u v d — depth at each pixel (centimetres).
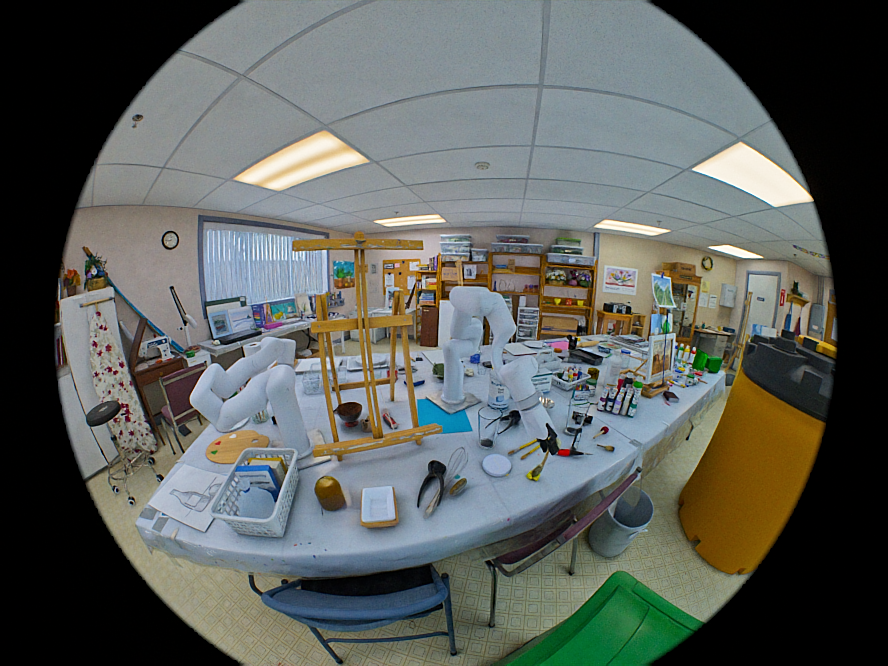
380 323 80.2
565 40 40.8
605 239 352.6
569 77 60.5
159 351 131.4
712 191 106.5
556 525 67.9
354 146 129.7
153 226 119.0
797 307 135.8
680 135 68.7
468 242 390.7
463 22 40.1
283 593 27.8
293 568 35.5
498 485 64.2
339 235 427.4
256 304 254.9
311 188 194.2
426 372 153.1
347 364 156.7
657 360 109.2
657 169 113.4
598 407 101.8
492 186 213.0
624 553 74.5
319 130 103.3
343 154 139.3
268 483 47.4
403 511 54.5
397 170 177.5
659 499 100.7
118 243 84.9
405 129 115.4
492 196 244.0
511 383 66.0
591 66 50.2
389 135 121.0
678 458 130.2
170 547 22.5
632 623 14.4
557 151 129.4
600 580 64.5
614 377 120.1
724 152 59.4
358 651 38.4
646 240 329.0
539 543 62.0
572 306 377.9
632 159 113.1
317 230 367.4
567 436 85.5
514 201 255.7
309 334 350.1
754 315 227.7
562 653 13.3
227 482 41.5
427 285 438.5
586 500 116.8
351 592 38.6
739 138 41.0
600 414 98.6
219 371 62.3
